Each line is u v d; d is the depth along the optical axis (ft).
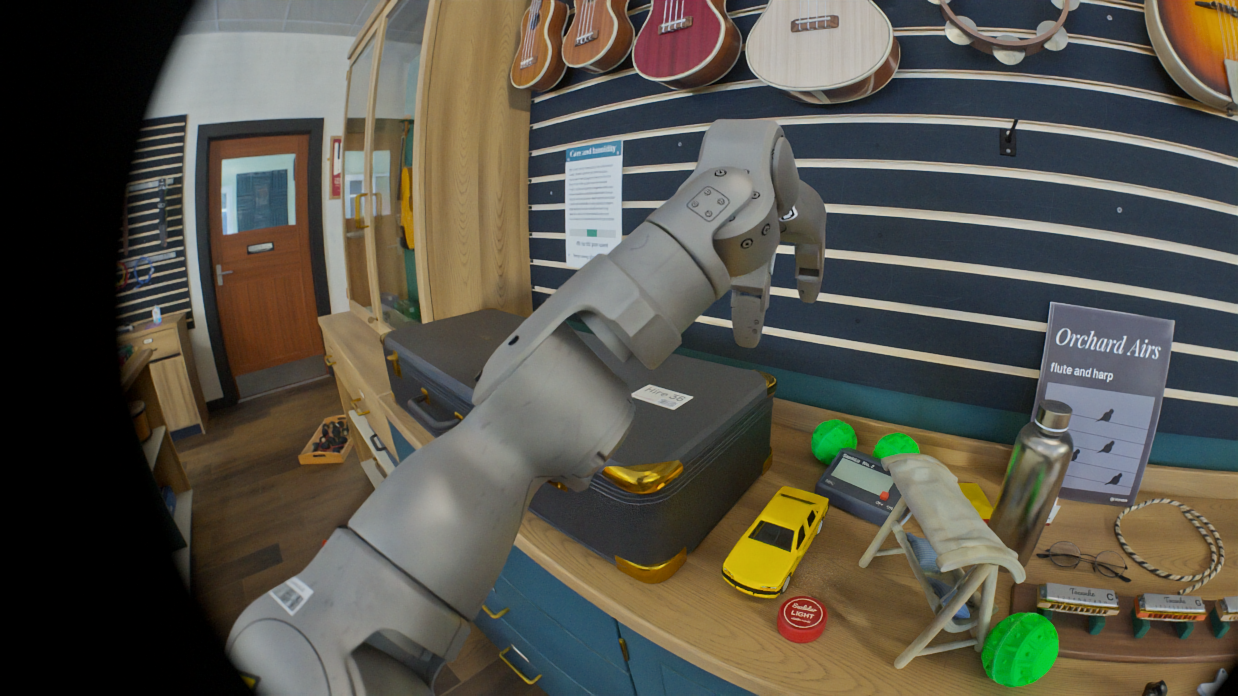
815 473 2.132
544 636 1.871
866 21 1.677
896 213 2.179
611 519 1.351
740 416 1.760
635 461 1.337
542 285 3.716
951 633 1.074
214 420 4.893
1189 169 1.272
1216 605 0.611
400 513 0.373
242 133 5.292
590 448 0.593
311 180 7.397
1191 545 1.051
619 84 2.894
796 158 2.354
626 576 1.394
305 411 6.568
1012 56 1.494
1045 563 1.293
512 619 2.113
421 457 0.456
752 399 1.873
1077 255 1.691
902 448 1.951
